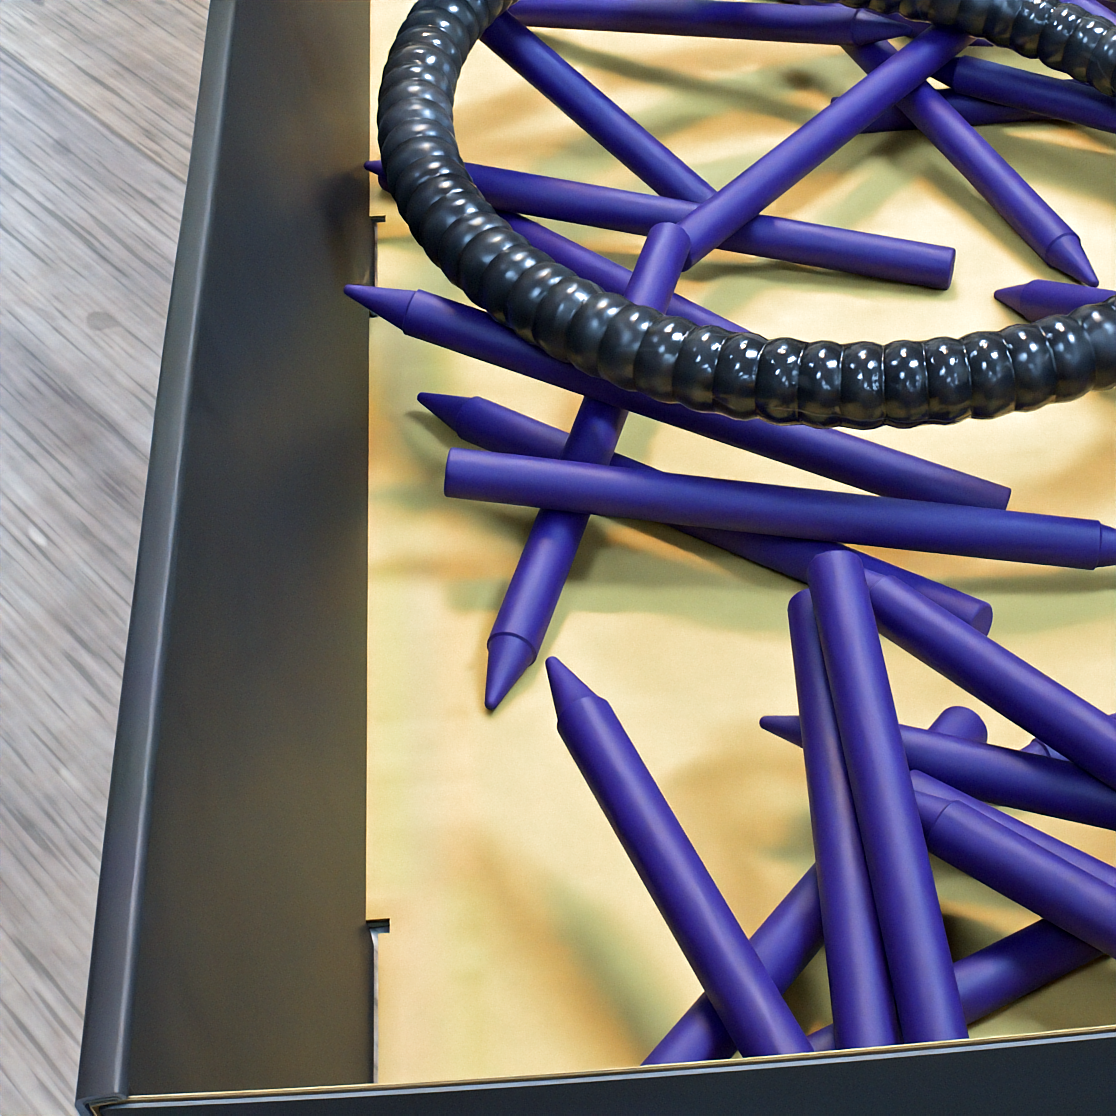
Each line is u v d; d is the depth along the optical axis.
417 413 0.506
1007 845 0.368
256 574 0.384
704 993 0.357
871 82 0.567
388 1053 0.368
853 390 0.442
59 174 0.599
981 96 0.587
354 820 0.399
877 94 0.566
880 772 0.372
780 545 0.456
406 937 0.388
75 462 0.501
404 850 0.404
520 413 0.493
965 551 0.450
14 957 0.389
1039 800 0.386
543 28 0.648
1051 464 0.484
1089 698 0.427
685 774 0.417
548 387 0.512
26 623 0.459
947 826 0.371
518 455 0.457
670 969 0.380
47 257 0.567
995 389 0.441
